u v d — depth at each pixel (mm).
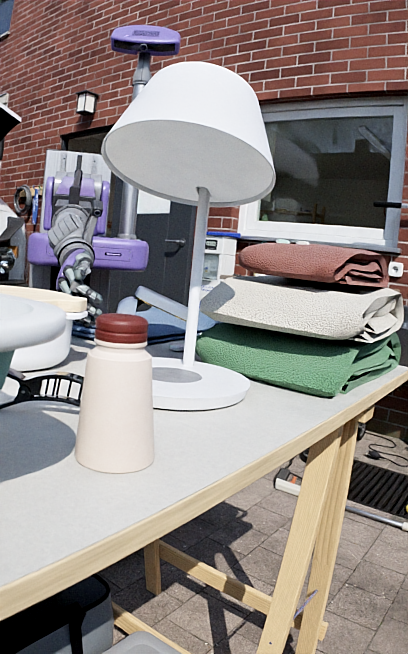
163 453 374
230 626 1144
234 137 439
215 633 1114
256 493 1933
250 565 1429
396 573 1399
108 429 325
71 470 326
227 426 451
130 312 657
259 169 494
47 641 694
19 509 266
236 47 3141
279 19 2907
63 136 4461
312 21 2764
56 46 4424
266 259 664
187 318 609
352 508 1794
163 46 1313
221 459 373
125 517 274
